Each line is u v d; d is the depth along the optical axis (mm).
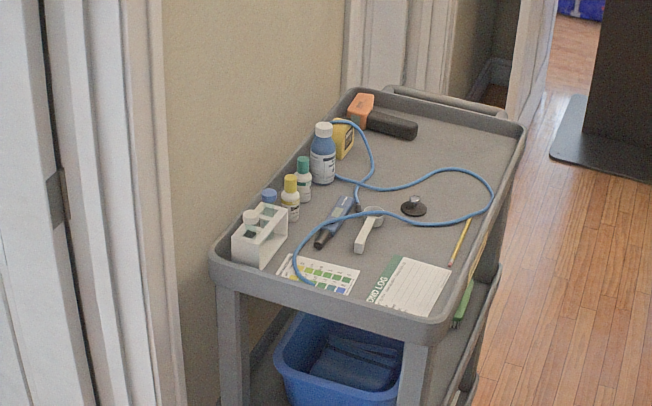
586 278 2850
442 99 1933
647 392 2408
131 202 1266
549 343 2582
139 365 1457
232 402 1592
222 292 1452
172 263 1398
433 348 1355
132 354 1449
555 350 2557
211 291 1621
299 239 1520
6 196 1310
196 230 1497
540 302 2741
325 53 1889
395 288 1419
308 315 1732
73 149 1258
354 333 1846
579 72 4197
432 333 1315
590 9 4760
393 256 1489
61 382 1511
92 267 1374
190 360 1602
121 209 1281
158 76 1211
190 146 1400
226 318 1481
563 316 2687
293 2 1650
